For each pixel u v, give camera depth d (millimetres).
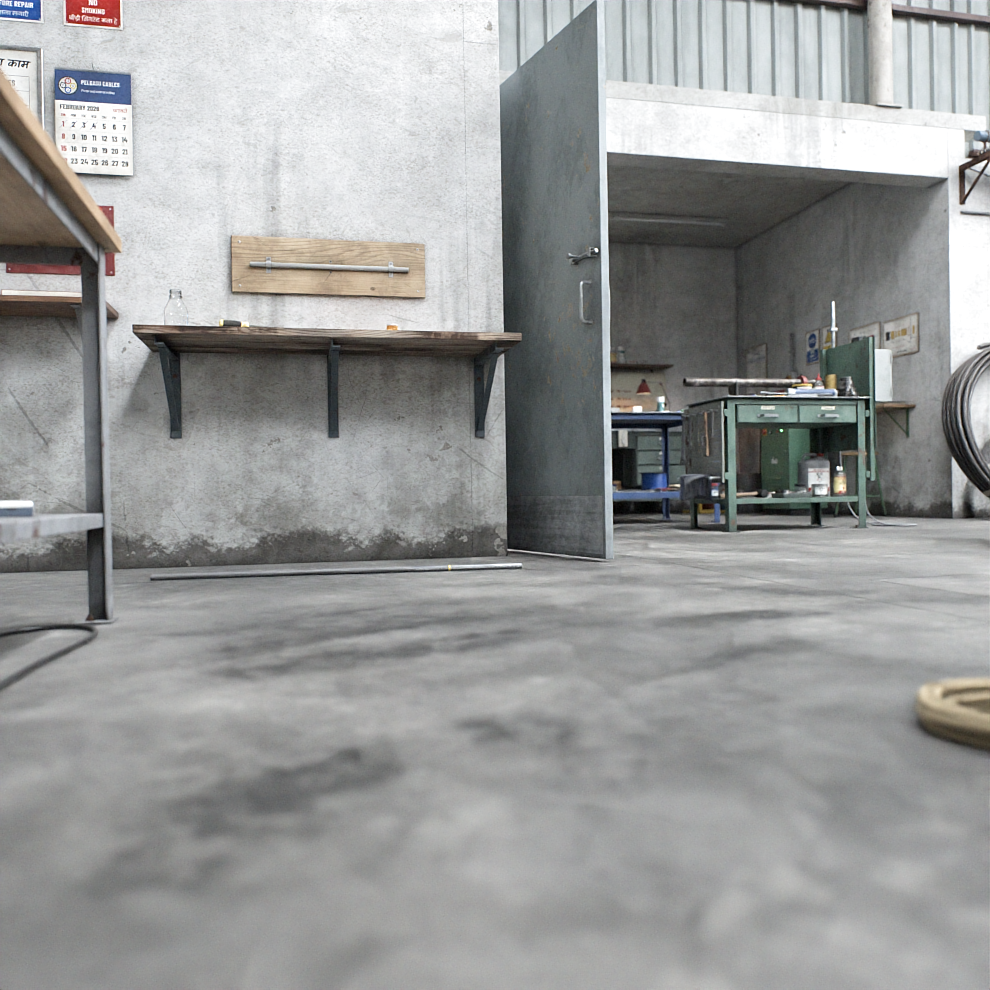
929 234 6888
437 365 3598
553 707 1098
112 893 601
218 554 3415
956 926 535
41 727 1041
